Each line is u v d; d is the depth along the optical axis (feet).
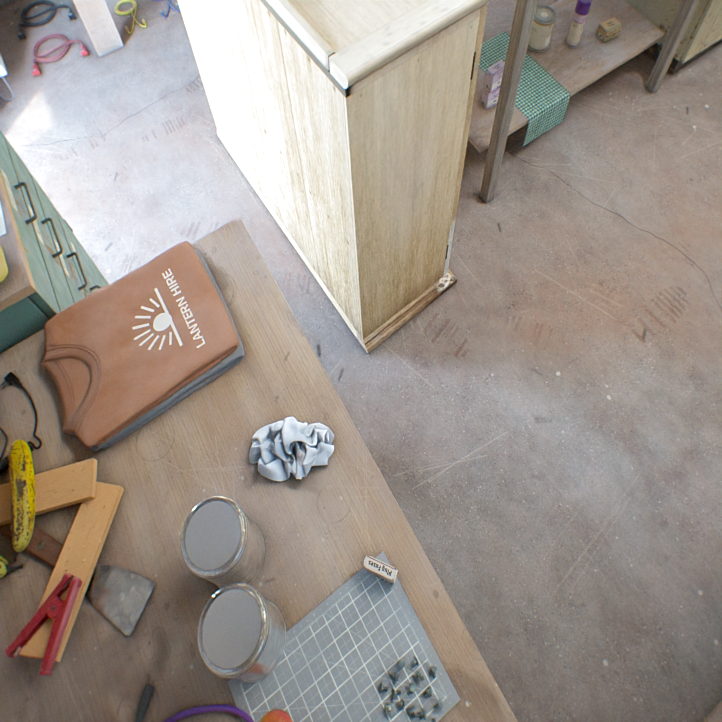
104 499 2.940
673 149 7.688
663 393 6.054
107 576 2.804
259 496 2.981
